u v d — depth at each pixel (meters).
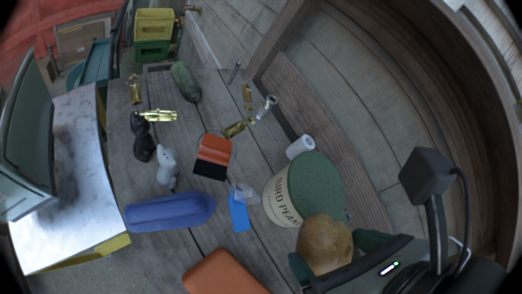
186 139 0.331
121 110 0.276
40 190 0.074
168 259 0.200
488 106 0.063
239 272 0.204
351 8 0.261
